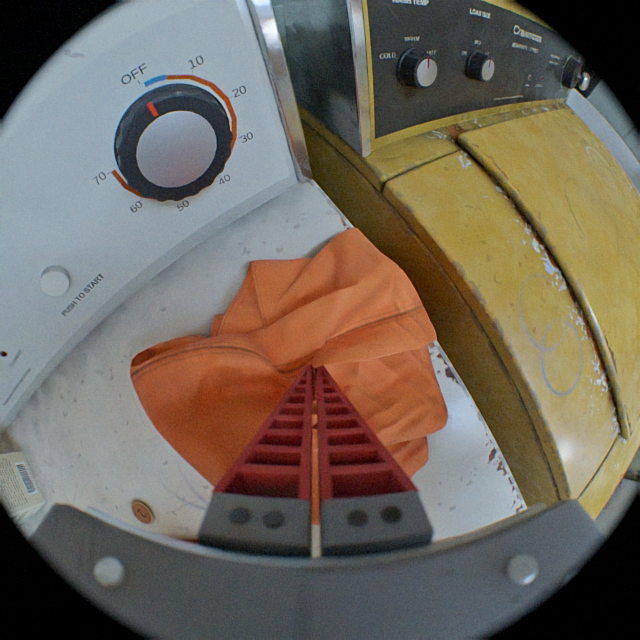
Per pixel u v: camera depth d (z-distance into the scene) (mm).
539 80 202
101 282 161
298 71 185
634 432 139
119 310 187
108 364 177
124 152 93
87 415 166
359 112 170
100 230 133
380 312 168
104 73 63
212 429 106
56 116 62
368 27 107
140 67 73
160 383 107
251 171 174
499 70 172
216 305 185
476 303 189
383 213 244
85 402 169
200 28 72
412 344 153
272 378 127
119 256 158
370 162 212
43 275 114
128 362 177
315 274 166
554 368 168
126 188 126
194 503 153
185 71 90
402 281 181
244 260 192
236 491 52
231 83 111
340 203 319
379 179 212
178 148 110
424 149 216
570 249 176
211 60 92
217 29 77
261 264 174
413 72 139
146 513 146
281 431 74
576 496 134
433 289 242
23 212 81
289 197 204
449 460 157
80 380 173
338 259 170
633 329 155
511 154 201
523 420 189
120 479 154
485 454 156
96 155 96
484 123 231
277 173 188
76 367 176
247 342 136
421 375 166
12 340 121
